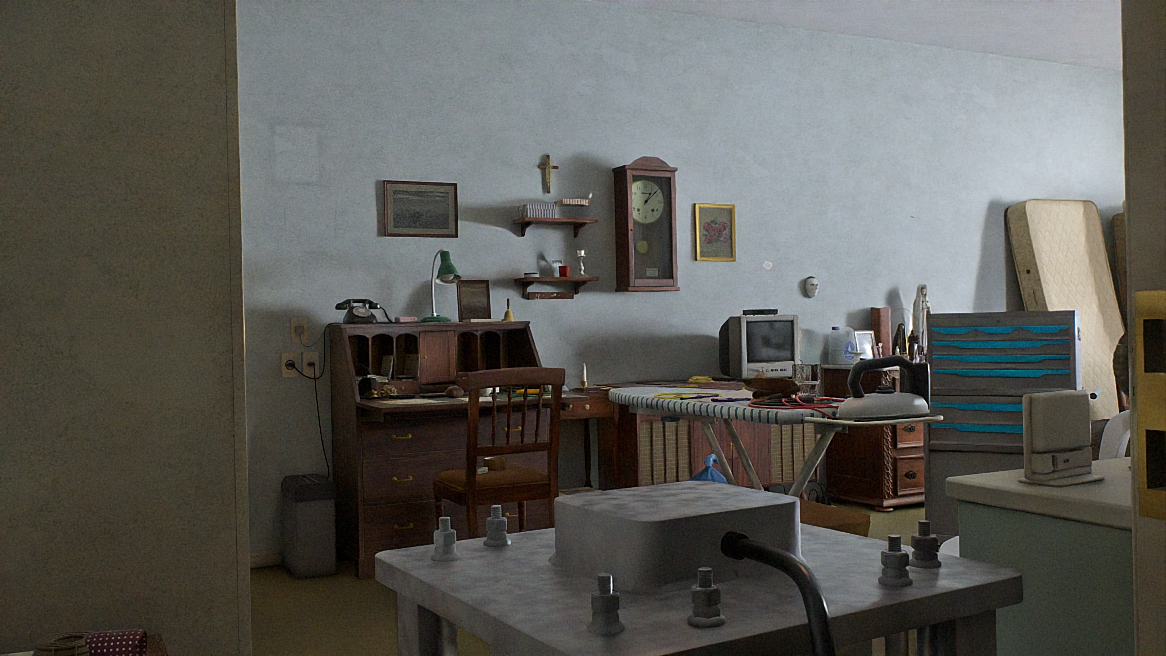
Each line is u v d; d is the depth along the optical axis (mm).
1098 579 936
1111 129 7303
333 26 4901
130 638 1691
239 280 2011
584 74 5482
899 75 6444
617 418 5132
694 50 5785
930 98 6556
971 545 1067
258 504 4732
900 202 6439
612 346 5542
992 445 4421
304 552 4487
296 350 4813
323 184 4874
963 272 6668
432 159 5110
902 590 838
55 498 1868
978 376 4501
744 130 5929
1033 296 6635
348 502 4604
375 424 4481
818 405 2312
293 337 4799
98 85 1904
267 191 4761
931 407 4553
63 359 1876
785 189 6052
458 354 5144
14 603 1838
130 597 1921
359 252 4946
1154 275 651
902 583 849
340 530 4754
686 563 865
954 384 4559
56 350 1871
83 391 1889
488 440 4710
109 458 1907
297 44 4826
